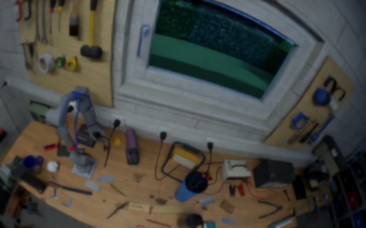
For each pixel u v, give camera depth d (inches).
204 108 32.36
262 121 35.52
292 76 26.87
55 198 19.38
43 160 22.82
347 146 42.38
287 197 34.59
